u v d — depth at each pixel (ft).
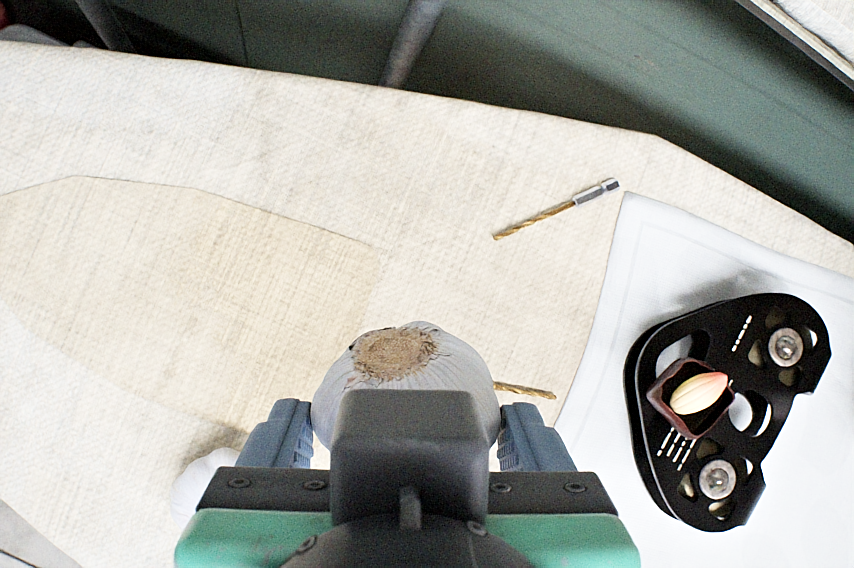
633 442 1.355
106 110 1.248
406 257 1.323
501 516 0.444
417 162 1.330
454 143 1.341
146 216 1.251
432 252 1.330
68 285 1.227
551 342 1.359
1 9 3.882
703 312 1.306
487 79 2.691
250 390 1.271
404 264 1.322
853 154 2.027
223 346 1.266
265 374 1.276
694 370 1.249
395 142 1.325
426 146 1.333
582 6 1.942
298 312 1.287
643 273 1.386
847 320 1.457
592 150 1.382
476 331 1.338
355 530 0.378
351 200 1.311
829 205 2.427
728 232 1.417
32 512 1.211
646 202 1.391
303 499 0.463
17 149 1.223
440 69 2.779
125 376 1.239
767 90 1.928
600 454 1.364
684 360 1.217
